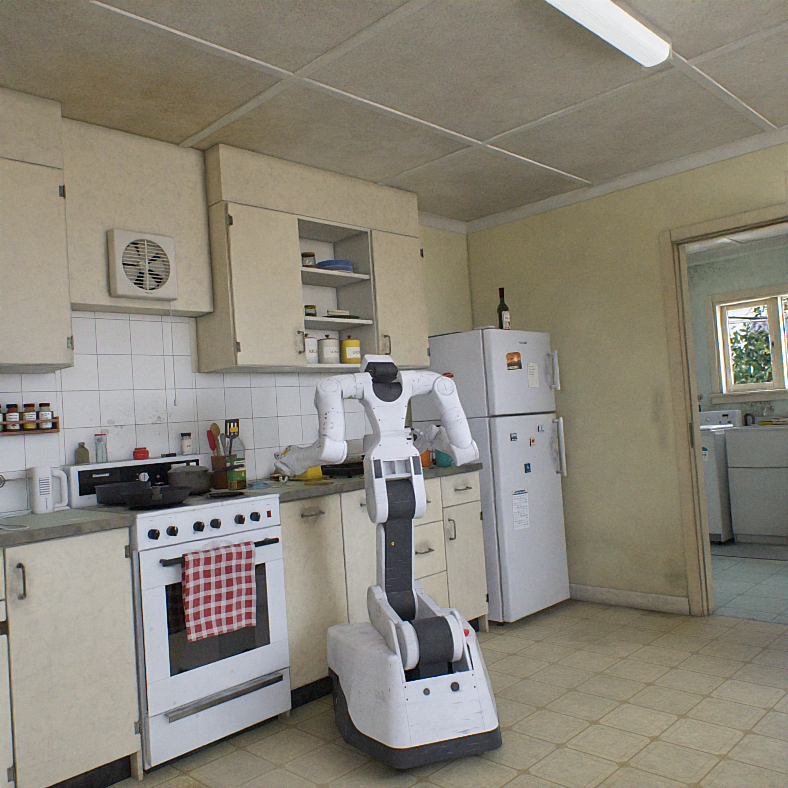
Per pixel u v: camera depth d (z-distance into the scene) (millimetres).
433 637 2441
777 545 5552
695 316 6482
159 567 2519
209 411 3415
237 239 3233
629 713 2734
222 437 3352
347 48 2472
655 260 4015
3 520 2581
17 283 2559
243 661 2729
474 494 3836
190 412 3344
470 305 4910
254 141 3242
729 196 3734
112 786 2439
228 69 2578
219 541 2694
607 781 2253
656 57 2548
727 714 2668
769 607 3962
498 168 3825
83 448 2924
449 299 4756
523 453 4052
